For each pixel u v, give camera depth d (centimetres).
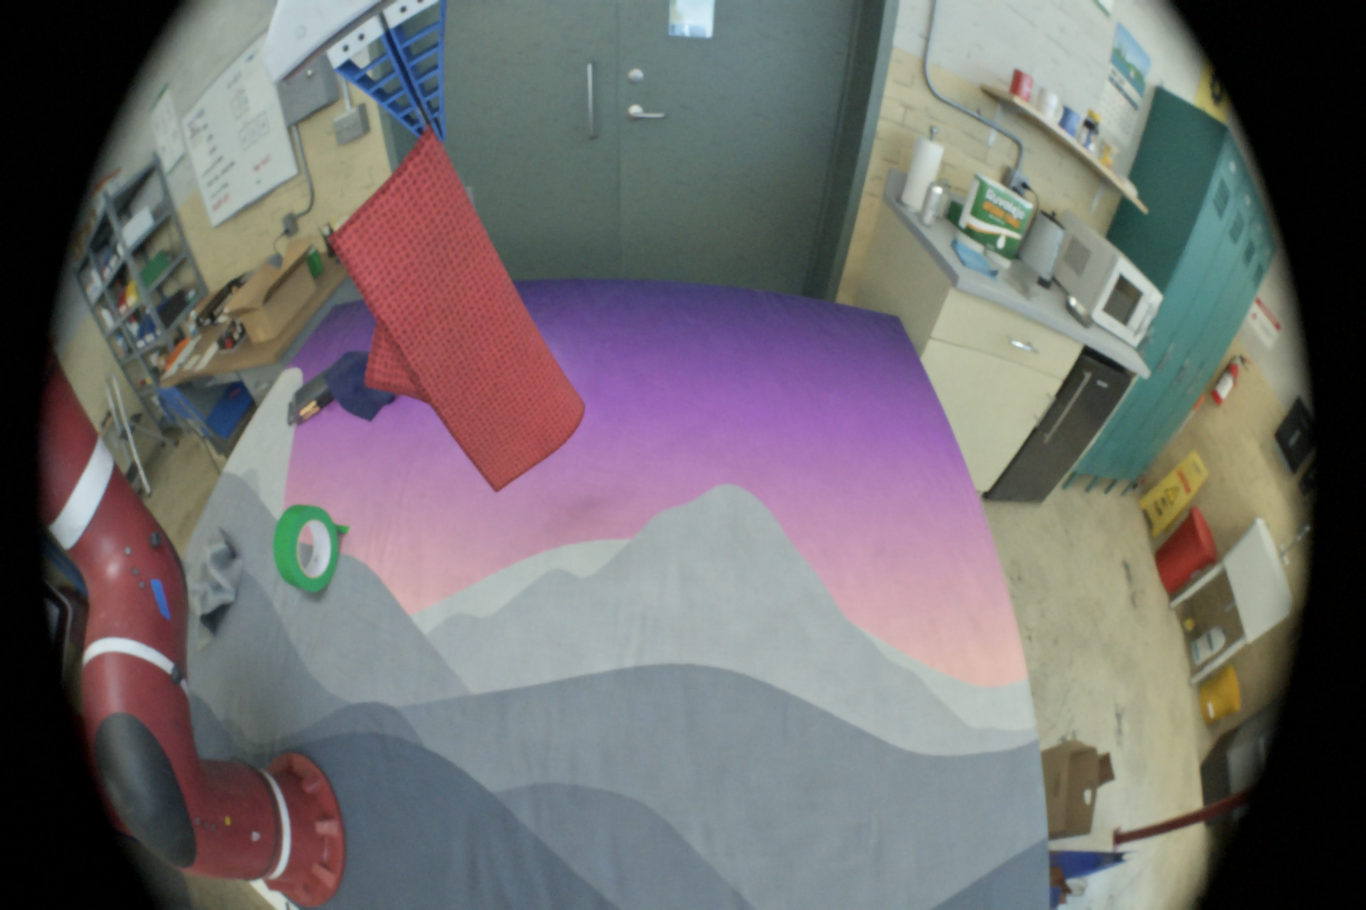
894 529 62.1
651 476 66.1
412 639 48.1
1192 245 49.8
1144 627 111.7
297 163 97.0
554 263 178.2
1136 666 101.1
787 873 34.9
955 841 34.2
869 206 125.1
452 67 106.2
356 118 90.4
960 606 54.0
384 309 22.0
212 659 37.0
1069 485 160.3
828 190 142.9
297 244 97.1
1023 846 31.0
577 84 119.3
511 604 52.8
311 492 60.2
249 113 69.4
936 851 34.0
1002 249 92.5
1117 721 89.4
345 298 118.9
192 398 108.4
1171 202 53.5
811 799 40.0
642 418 73.2
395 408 73.3
